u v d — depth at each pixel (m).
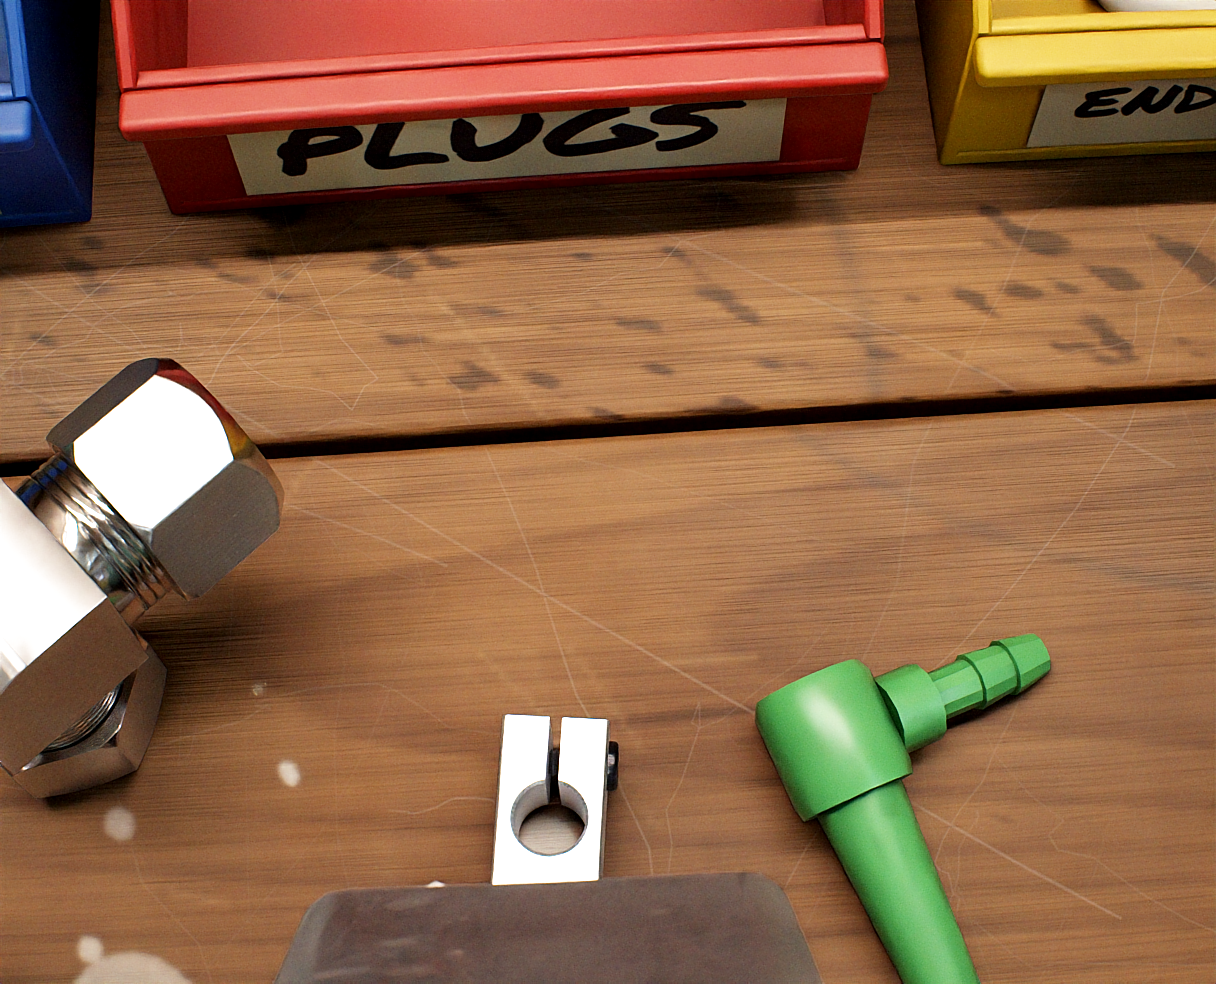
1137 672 0.322
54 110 0.326
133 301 0.344
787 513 0.331
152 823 0.315
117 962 0.308
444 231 0.348
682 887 0.137
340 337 0.342
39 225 0.349
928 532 0.330
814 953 0.308
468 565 0.329
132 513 0.273
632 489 0.333
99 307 0.344
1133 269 0.344
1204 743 0.318
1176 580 0.327
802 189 0.350
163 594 0.285
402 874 0.312
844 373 0.339
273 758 0.318
